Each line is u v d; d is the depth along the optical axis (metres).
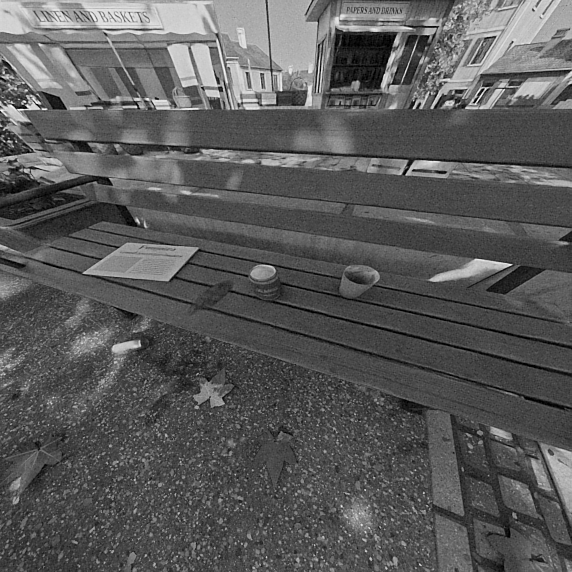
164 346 0.770
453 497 0.472
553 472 0.502
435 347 0.342
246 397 0.635
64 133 0.492
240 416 0.597
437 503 0.465
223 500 0.471
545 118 0.246
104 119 0.431
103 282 0.473
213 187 0.472
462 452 0.536
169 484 0.492
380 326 0.377
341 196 0.394
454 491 0.479
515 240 0.354
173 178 0.489
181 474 0.505
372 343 0.348
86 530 0.440
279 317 0.392
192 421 0.588
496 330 0.372
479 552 0.416
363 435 0.560
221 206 0.507
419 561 0.407
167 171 0.480
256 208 0.478
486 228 0.572
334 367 0.318
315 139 0.337
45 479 0.500
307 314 0.397
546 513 0.454
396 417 0.591
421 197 0.351
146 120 0.404
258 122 0.345
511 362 0.322
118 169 0.524
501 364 0.319
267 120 0.338
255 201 0.743
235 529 0.439
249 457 0.528
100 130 0.454
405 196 0.358
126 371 0.700
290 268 0.514
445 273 0.659
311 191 0.405
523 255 0.369
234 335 0.363
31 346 0.775
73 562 0.409
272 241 0.791
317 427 0.575
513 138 0.266
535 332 0.362
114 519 0.451
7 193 0.644
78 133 0.479
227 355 0.741
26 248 0.900
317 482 0.492
